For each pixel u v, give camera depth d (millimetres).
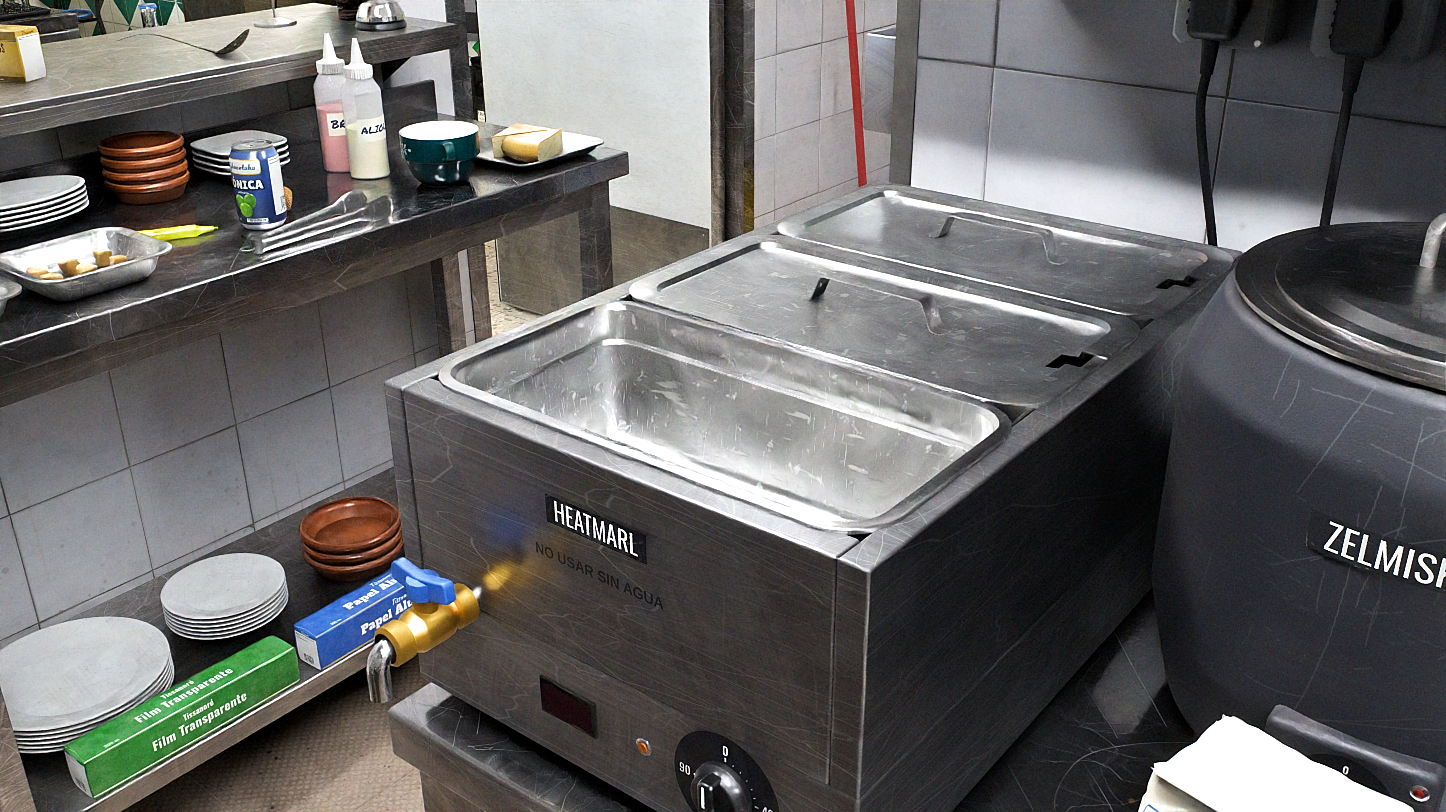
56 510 2119
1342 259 786
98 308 1578
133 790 1802
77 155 1989
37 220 1815
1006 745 827
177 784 2115
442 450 795
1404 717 691
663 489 685
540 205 2133
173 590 2128
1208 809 587
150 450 2224
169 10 6129
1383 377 666
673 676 730
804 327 889
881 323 895
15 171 1915
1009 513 731
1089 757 847
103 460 2161
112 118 2027
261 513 2437
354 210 1914
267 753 2182
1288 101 1004
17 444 2041
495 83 3711
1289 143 1013
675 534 689
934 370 824
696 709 727
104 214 1920
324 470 2527
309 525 2282
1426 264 763
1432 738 688
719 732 723
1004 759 846
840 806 681
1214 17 949
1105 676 923
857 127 3509
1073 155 1126
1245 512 730
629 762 784
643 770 778
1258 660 743
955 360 838
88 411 2119
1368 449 662
